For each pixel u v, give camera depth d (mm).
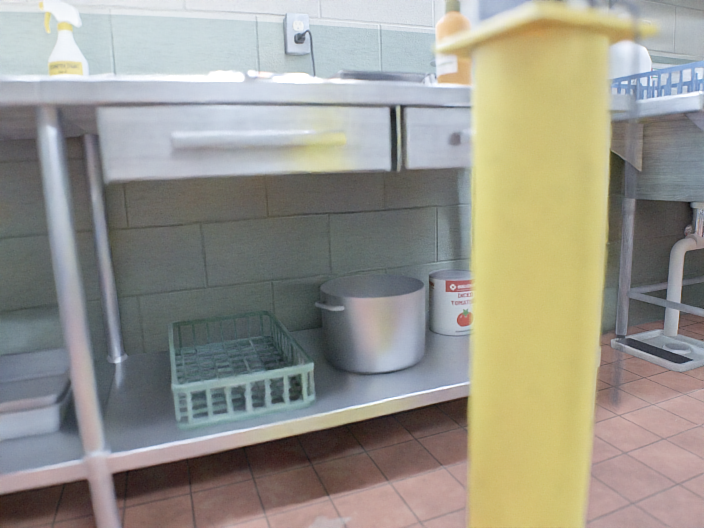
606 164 535
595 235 531
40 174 1306
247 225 1530
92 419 877
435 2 1637
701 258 2338
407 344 1236
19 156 1281
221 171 857
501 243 547
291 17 1435
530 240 527
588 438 587
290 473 1229
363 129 938
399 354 1228
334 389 1156
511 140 520
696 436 1296
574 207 514
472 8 1690
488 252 565
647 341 2013
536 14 445
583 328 543
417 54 1643
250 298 1569
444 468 1225
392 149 1021
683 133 1642
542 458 566
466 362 1285
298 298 1626
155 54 1362
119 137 791
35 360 1208
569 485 577
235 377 1002
